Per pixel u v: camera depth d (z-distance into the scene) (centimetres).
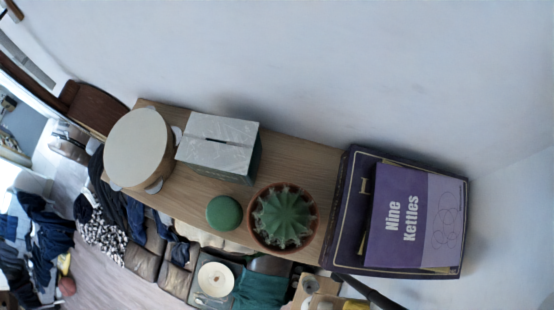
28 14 15.6
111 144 31.3
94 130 41.1
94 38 22.6
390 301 27.2
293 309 76.4
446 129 20.9
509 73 10.1
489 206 23.3
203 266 108.2
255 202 26.0
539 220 11.7
